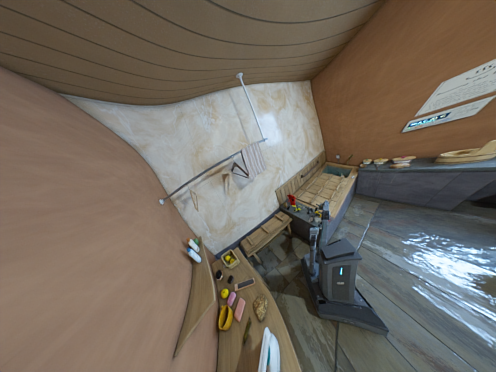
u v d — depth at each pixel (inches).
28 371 12.81
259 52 32.78
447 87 53.09
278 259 67.65
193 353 21.61
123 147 32.13
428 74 53.68
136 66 25.99
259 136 64.51
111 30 22.17
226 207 62.79
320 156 101.46
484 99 51.58
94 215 18.23
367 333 37.45
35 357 13.02
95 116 32.66
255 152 51.21
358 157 76.67
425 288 42.30
